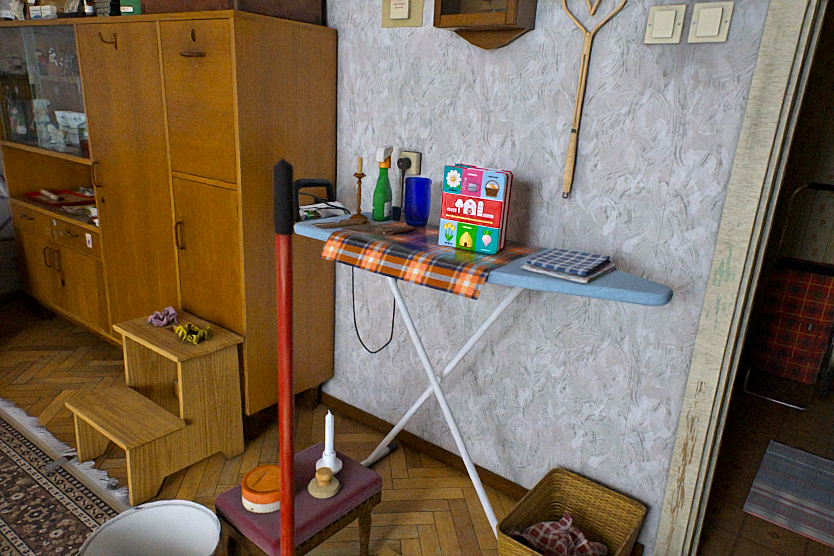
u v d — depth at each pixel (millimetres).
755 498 1985
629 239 1515
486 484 1965
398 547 1677
